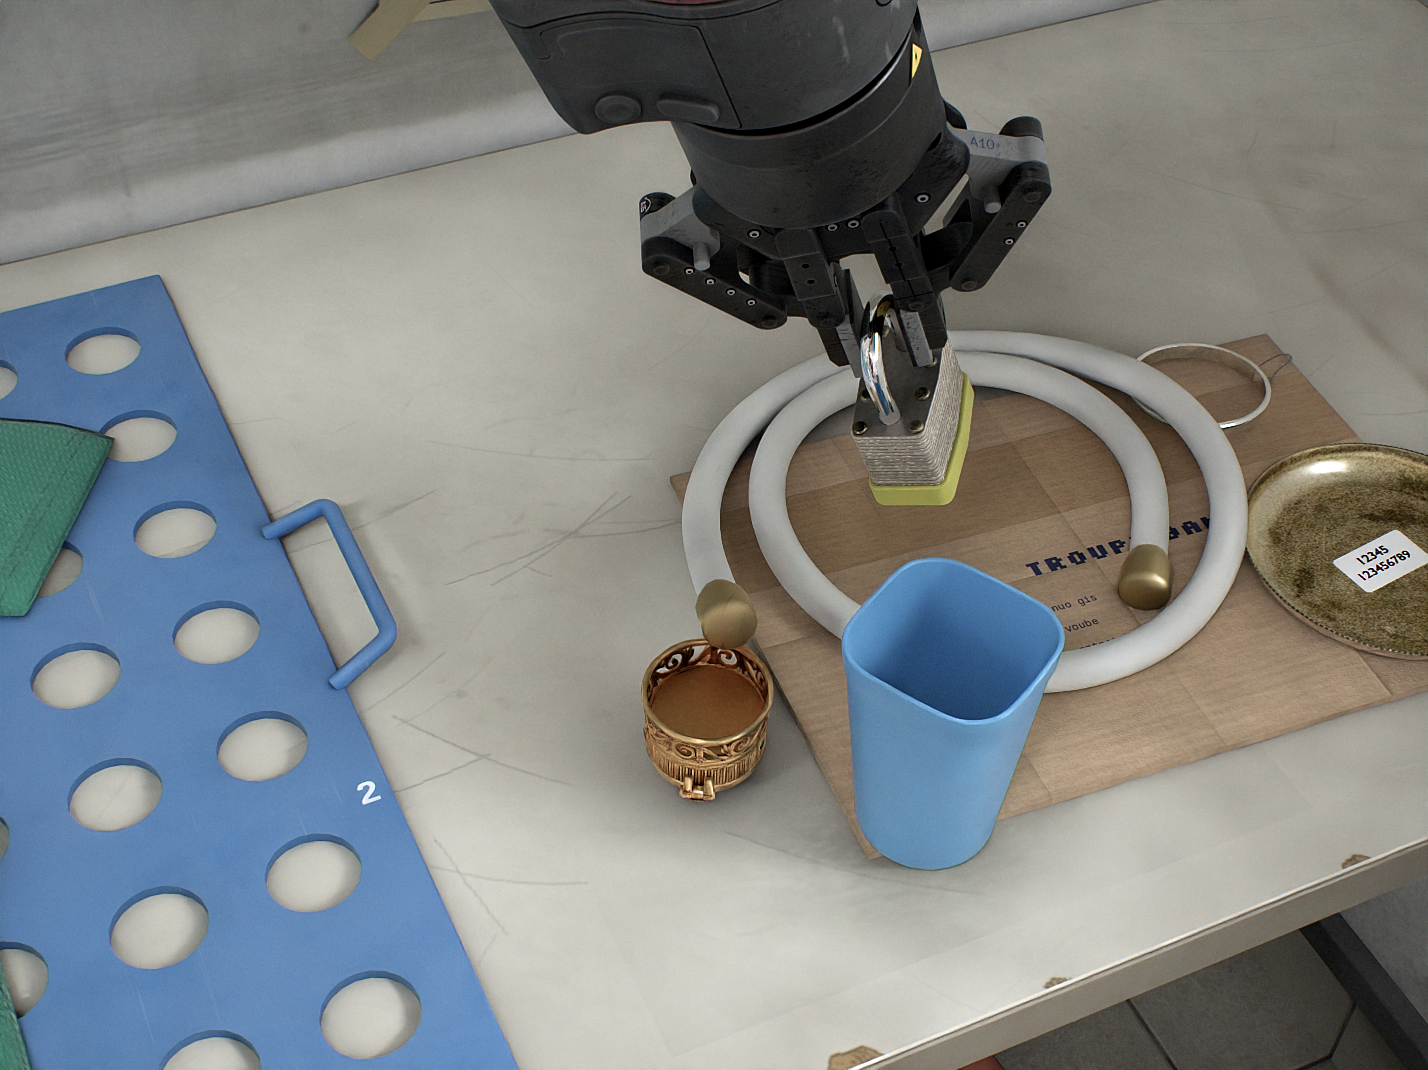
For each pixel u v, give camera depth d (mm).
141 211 976
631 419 879
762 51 485
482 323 923
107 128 938
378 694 763
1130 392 872
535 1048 657
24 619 779
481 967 678
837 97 508
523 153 1022
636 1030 662
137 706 749
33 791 720
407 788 731
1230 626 794
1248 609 801
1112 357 877
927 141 556
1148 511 814
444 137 1022
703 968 680
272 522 815
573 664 776
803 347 917
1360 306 950
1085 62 1098
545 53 497
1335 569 817
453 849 712
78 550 808
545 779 736
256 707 751
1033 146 591
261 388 887
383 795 723
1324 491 850
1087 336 928
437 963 673
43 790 720
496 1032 655
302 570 808
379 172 1020
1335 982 1551
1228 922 699
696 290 628
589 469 855
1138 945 691
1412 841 726
